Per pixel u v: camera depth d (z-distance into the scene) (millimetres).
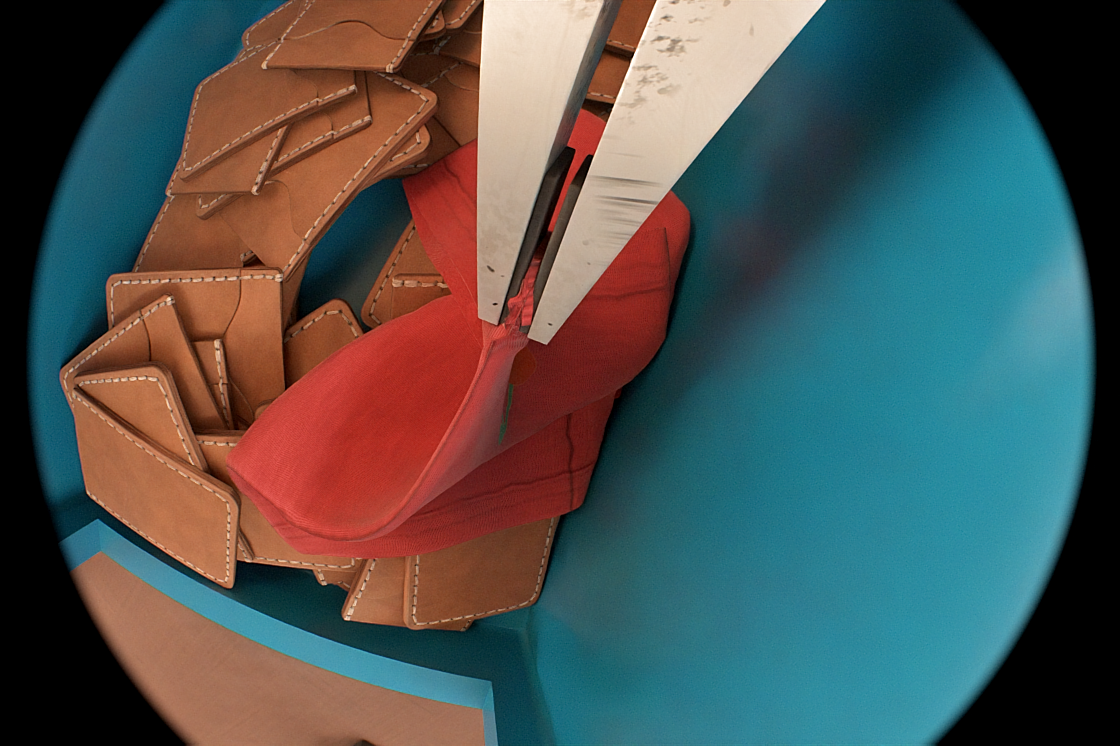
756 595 85
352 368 143
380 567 172
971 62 50
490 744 146
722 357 131
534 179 69
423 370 155
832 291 91
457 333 156
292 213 162
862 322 80
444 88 193
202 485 135
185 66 146
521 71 57
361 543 164
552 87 58
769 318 113
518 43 54
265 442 121
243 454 118
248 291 154
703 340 145
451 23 168
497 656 200
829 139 99
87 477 129
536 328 90
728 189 153
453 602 193
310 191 163
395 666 171
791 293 106
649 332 165
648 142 60
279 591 182
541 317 88
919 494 57
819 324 93
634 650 122
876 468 67
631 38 190
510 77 58
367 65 149
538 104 60
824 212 98
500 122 63
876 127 81
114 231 145
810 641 66
